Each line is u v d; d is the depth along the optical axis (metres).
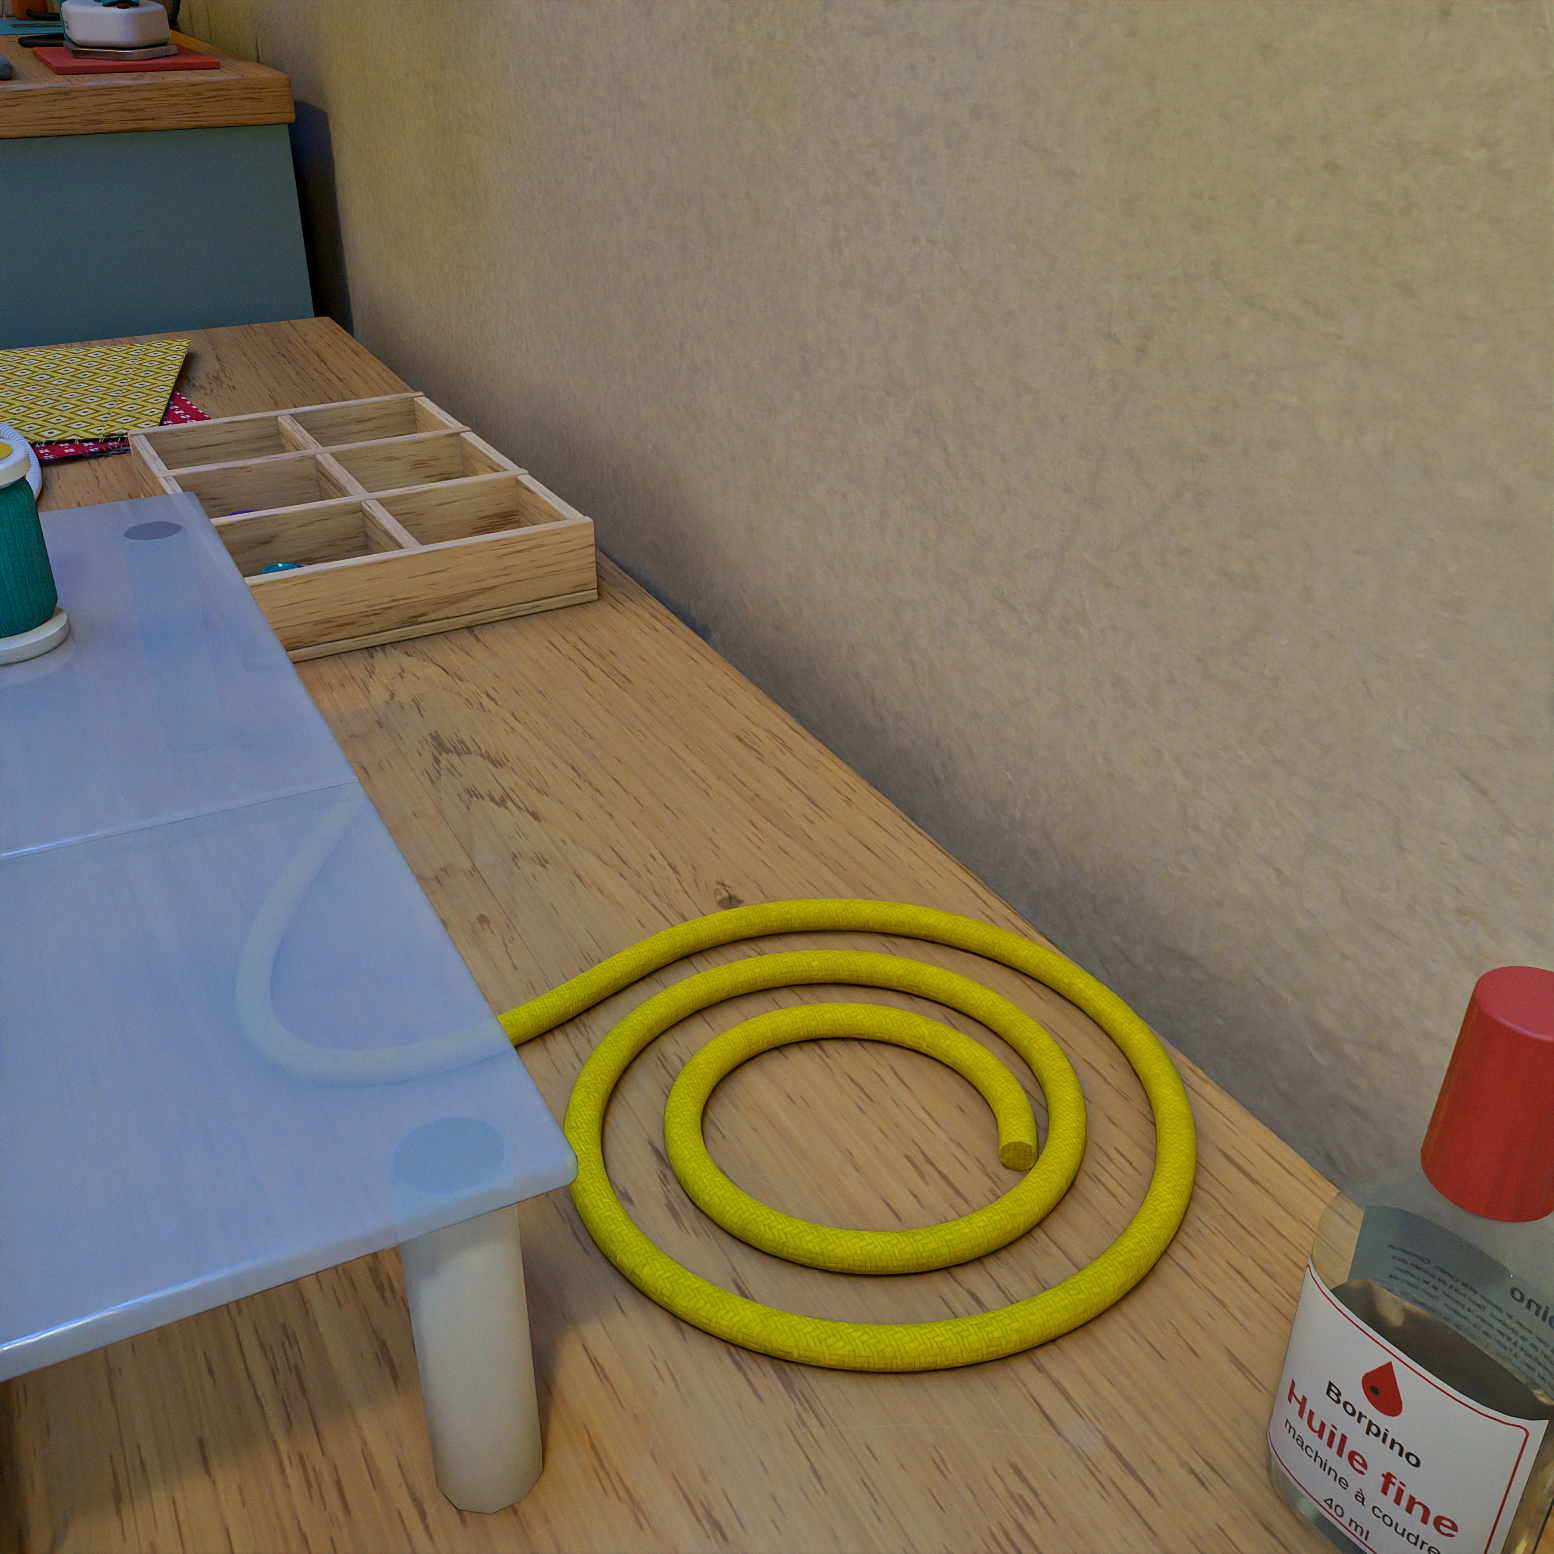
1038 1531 0.248
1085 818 0.403
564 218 0.641
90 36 0.964
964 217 0.392
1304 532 0.312
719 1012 0.365
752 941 0.390
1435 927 0.305
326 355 0.903
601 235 0.609
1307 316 0.299
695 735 0.487
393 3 0.788
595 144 0.594
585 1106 0.324
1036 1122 0.331
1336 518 0.304
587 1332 0.282
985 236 0.386
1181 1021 0.385
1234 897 0.357
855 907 0.390
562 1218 0.307
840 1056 0.351
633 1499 0.253
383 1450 0.261
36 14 1.363
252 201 0.965
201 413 0.778
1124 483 0.359
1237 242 0.311
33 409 0.777
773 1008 0.366
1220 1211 0.309
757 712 0.501
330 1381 0.273
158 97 0.914
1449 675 0.288
